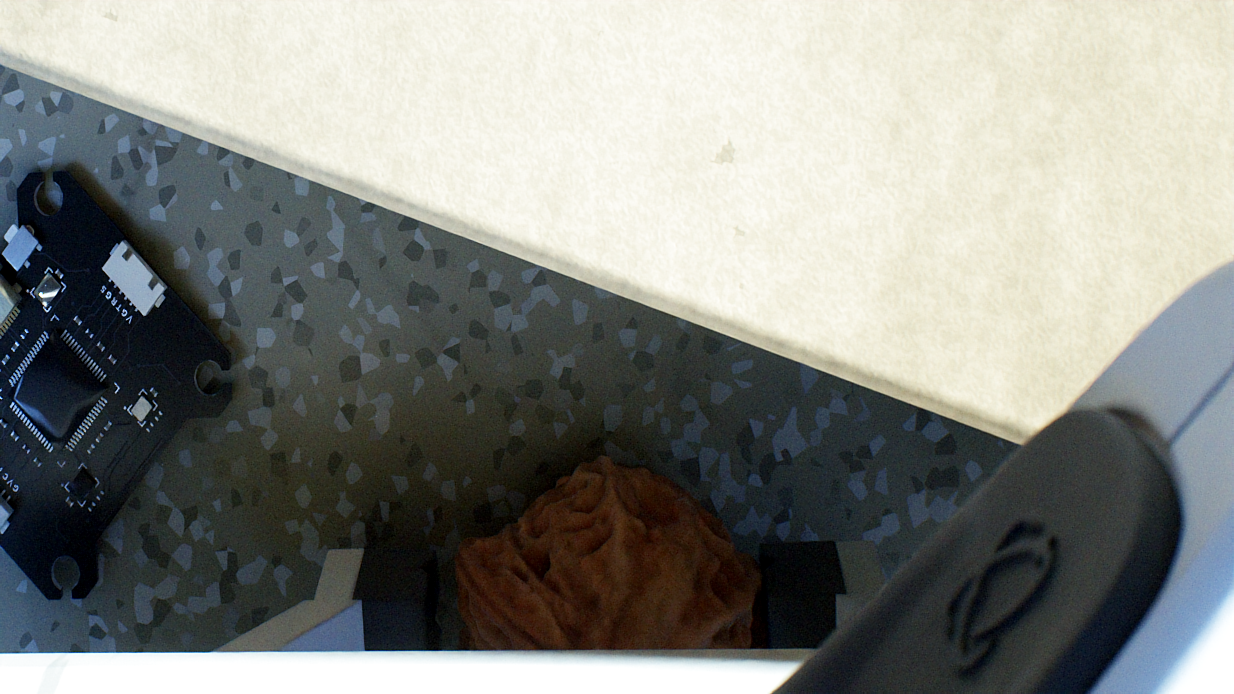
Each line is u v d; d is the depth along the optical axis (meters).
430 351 0.277
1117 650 0.086
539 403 0.276
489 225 0.191
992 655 0.093
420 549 0.278
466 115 0.191
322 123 0.192
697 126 0.189
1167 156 0.184
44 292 0.278
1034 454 0.101
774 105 0.188
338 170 0.192
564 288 0.275
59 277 0.279
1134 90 0.184
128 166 0.280
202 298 0.280
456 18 0.190
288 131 0.193
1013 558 0.097
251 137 0.193
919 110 0.186
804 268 0.188
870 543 0.254
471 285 0.276
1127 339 0.185
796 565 0.251
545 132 0.190
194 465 0.281
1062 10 0.185
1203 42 0.183
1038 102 0.185
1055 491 0.097
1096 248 0.185
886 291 0.187
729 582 0.249
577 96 0.190
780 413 0.272
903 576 0.105
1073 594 0.090
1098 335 0.186
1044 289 0.186
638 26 0.189
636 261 0.190
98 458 0.279
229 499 0.281
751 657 0.210
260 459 0.280
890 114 0.187
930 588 0.103
